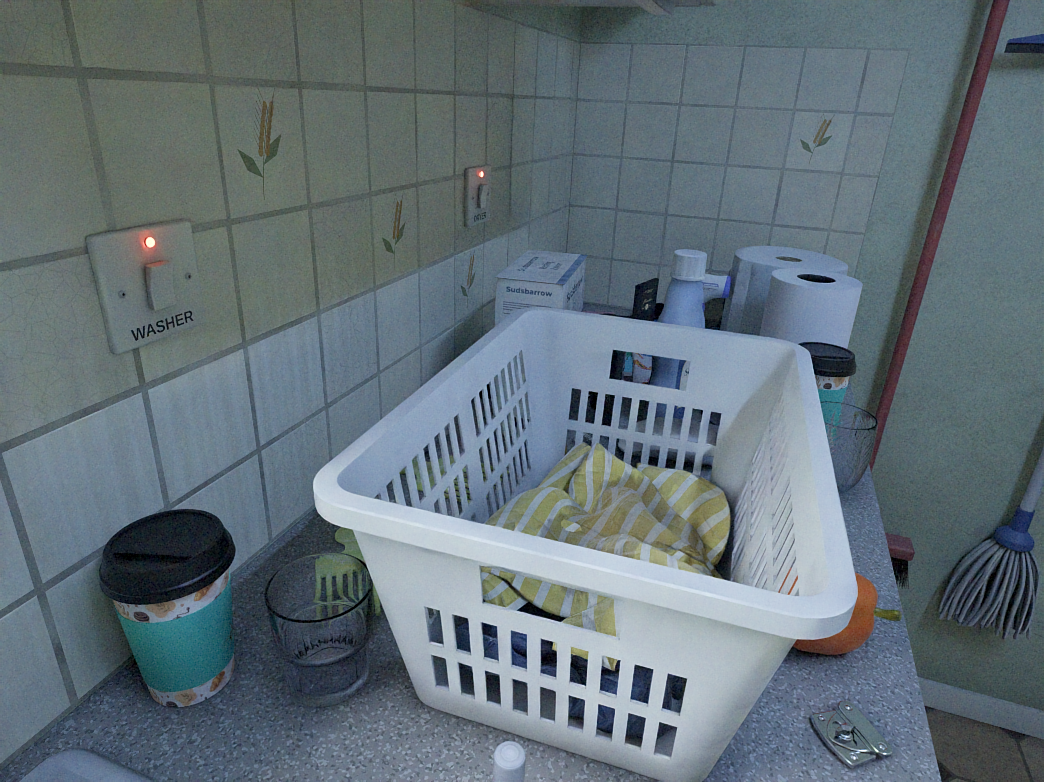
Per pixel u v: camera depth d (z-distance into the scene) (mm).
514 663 497
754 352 732
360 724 504
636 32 1342
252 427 640
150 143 483
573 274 904
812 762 492
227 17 528
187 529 501
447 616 448
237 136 559
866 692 554
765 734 512
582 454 712
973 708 1613
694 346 750
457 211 978
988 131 1204
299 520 741
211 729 495
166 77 487
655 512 662
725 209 1404
